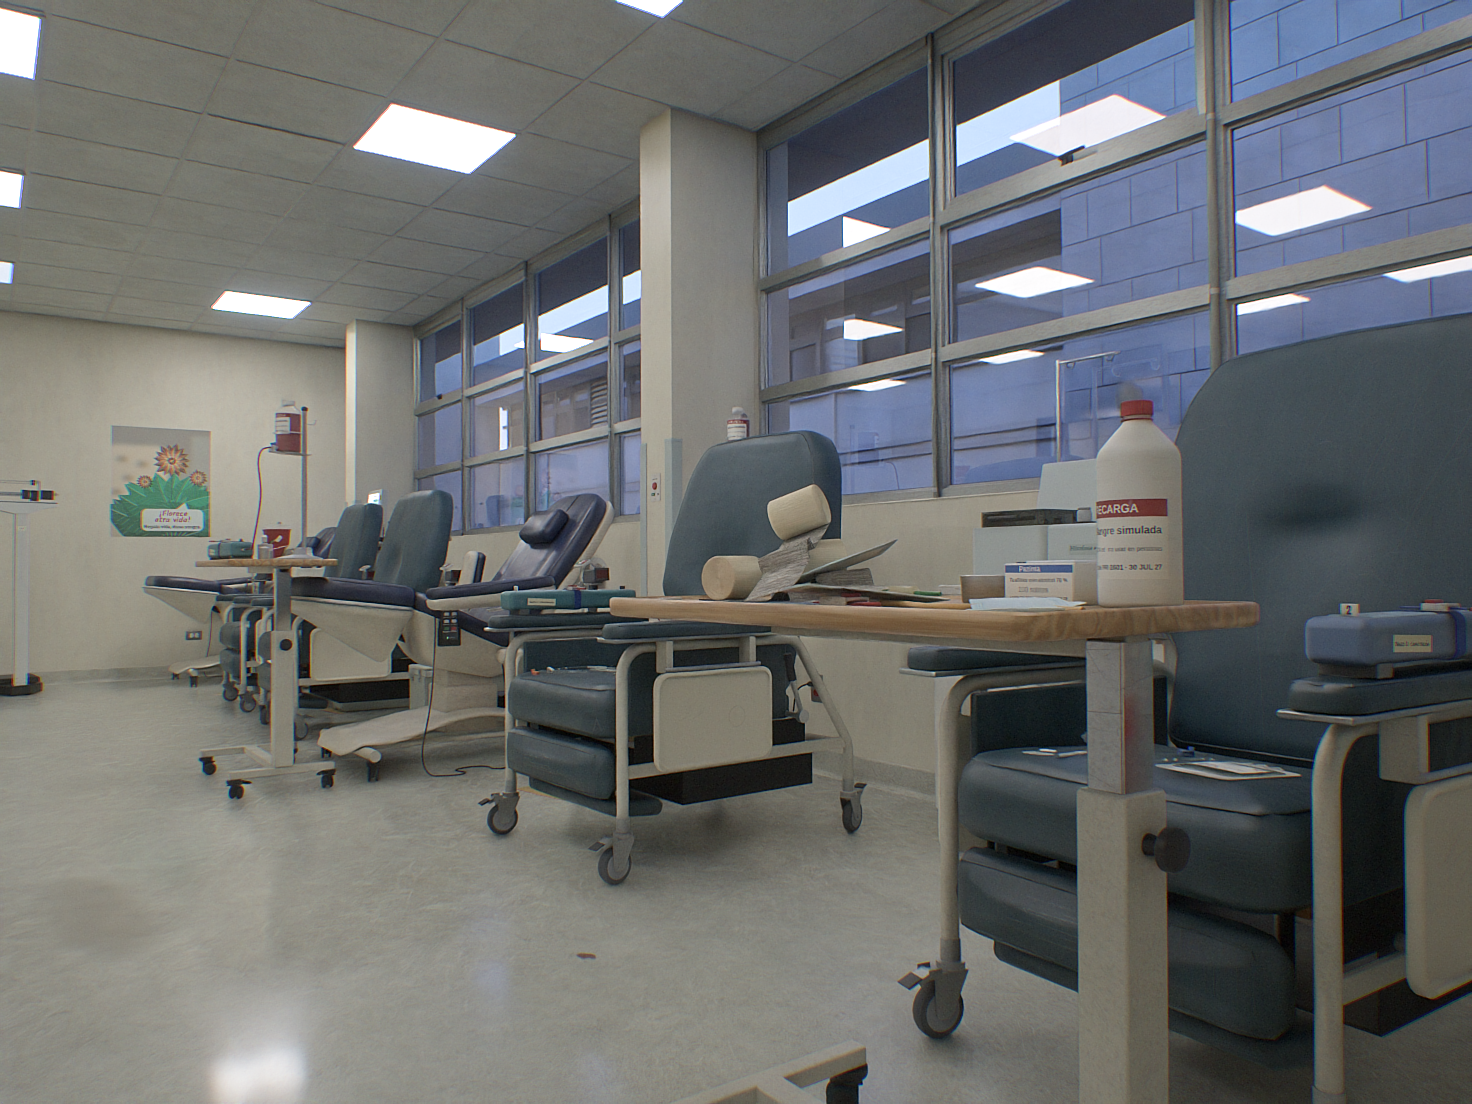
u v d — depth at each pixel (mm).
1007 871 1748
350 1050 1854
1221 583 2111
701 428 4586
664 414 4545
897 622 1037
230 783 3897
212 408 8715
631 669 2916
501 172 5253
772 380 4820
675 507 4494
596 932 2461
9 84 4240
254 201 5627
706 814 3648
